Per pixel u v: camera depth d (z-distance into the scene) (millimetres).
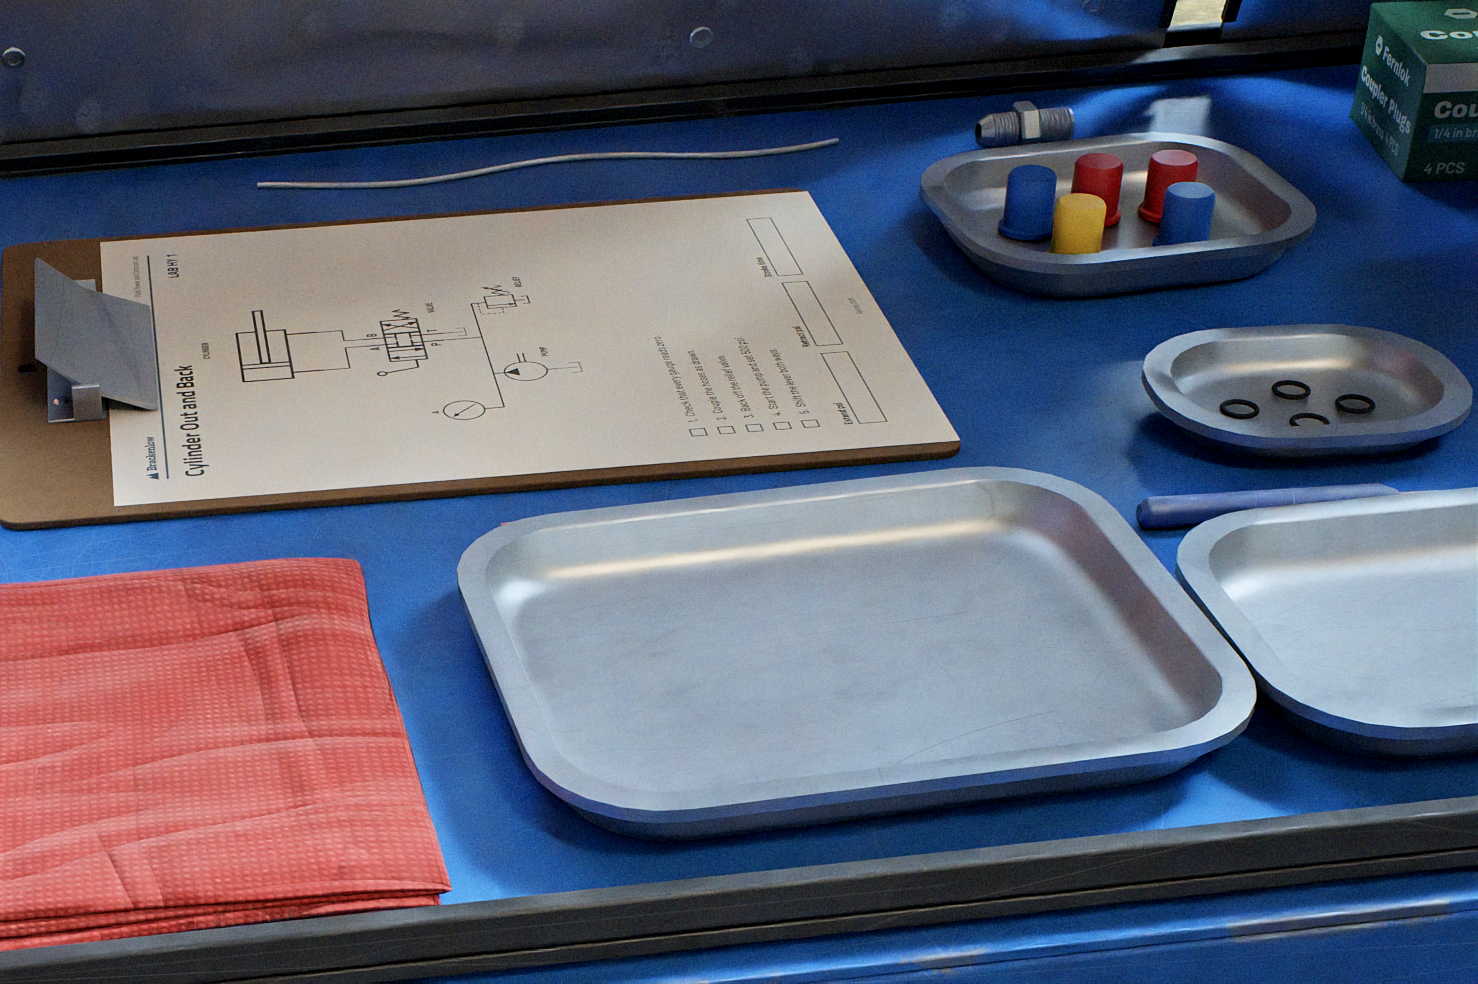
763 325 960
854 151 1098
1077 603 798
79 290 980
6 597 803
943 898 672
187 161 1117
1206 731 710
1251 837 676
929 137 1107
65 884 696
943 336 955
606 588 816
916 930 679
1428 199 1035
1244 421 887
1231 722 713
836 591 809
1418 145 1039
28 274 1024
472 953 664
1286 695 723
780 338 951
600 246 1022
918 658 777
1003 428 896
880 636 787
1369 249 1000
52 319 942
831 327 957
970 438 892
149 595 803
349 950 660
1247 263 972
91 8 1066
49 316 942
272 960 659
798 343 947
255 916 688
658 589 814
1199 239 989
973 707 755
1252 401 898
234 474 886
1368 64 1082
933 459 880
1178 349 905
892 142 1104
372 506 870
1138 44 1145
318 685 770
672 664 780
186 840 710
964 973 674
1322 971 688
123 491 879
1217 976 685
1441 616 784
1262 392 903
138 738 754
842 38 1123
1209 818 712
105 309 976
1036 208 1004
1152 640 769
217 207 1077
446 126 1120
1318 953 684
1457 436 879
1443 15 1062
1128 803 719
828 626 793
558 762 711
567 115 1123
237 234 1046
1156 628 767
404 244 1032
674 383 926
